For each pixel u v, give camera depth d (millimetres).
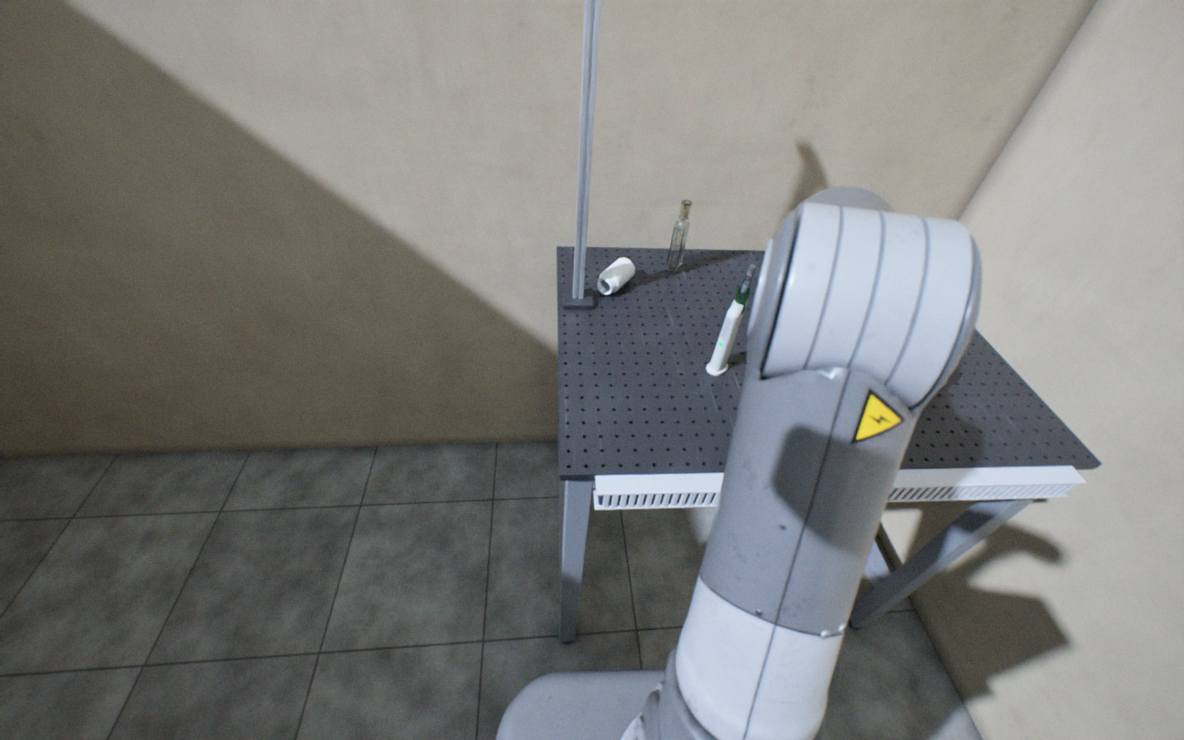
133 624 1245
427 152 1011
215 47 857
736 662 299
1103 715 926
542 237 1170
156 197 1029
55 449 1546
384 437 1641
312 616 1284
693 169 1084
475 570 1394
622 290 1024
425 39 875
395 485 1569
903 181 1147
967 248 229
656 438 756
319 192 1050
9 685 1140
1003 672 1127
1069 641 985
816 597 277
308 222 1095
